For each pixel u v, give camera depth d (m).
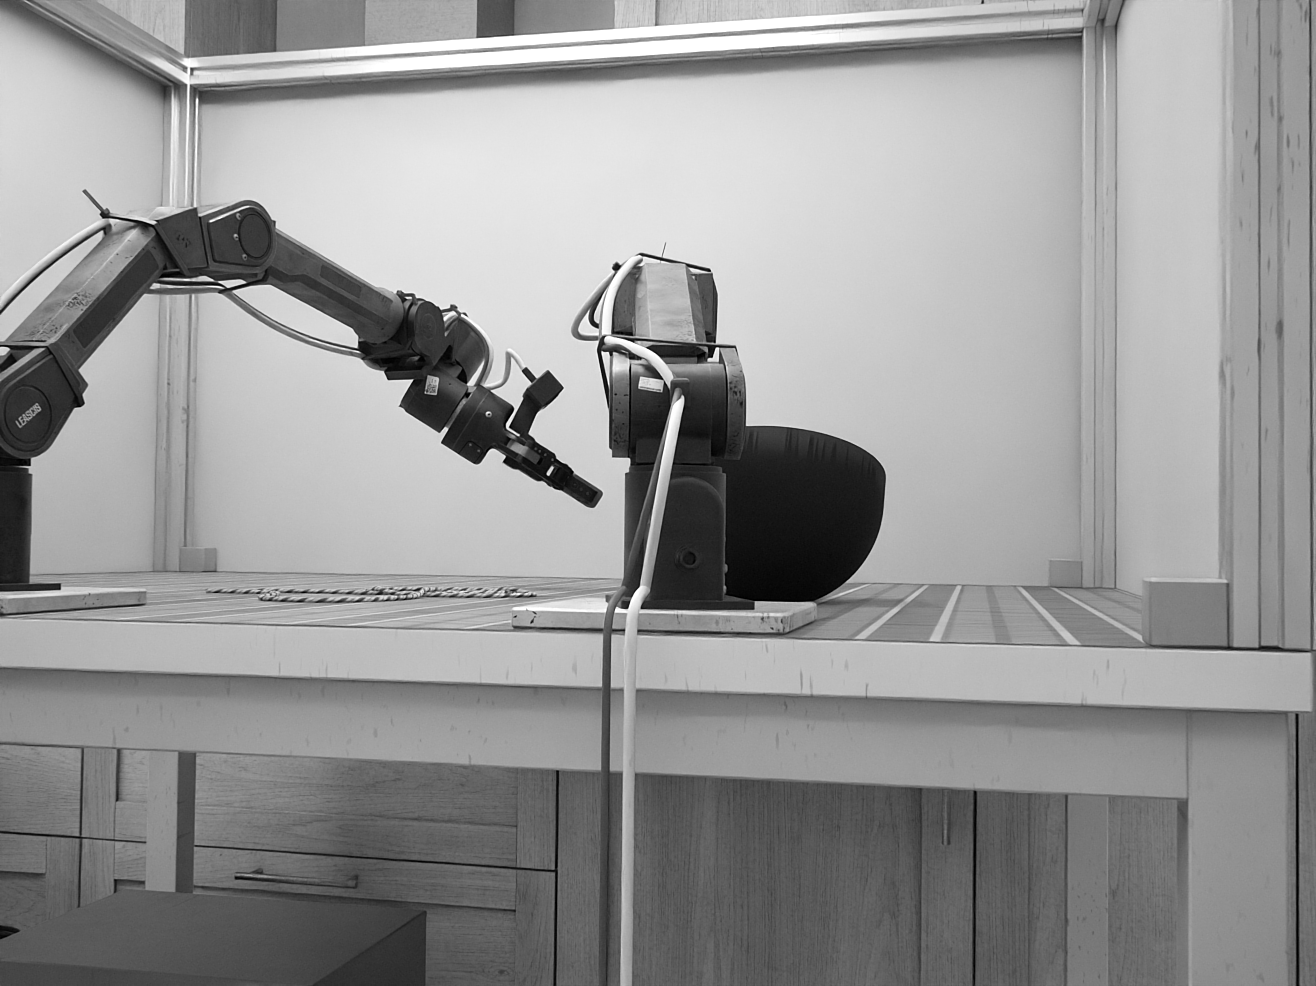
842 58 1.953
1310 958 1.881
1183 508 1.219
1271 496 0.762
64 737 0.914
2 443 0.995
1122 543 1.732
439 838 2.178
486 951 2.162
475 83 2.067
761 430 1.241
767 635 0.821
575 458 2.016
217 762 2.280
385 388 2.082
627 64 2.009
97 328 1.093
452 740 0.858
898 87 1.935
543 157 2.041
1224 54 0.790
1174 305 1.282
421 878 2.183
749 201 1.974
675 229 1.996
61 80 1.893
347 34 2.898
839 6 2.332
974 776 0.791
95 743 0.910
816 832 2.049
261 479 2.120
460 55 2.040
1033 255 1.889
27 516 1.028
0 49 1.775
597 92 2.027
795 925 2.052
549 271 2.033
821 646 0.802
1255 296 0.758
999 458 1.890
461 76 2.070
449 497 2.055
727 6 2.377
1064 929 1.838
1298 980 1.886
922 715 0.798
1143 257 1.525
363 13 2.891
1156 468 1.405
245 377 2.131
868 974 2.025
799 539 1.230
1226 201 0.774
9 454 1.003
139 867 2.299
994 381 1.894
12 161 1.798
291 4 2.930
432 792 2.191
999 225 1.900
